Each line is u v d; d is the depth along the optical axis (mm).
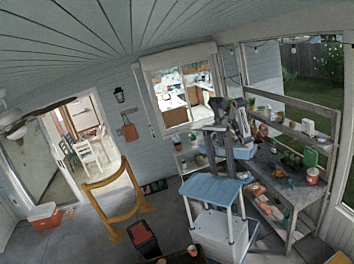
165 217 2874
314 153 1589
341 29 1026
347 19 942
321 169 1598
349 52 1039
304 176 1722
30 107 2731
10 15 262
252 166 2114
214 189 1579
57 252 2438
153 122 3424
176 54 2988
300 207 1521
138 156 3558
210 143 1741
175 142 3298
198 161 3483
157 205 3169
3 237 2592
